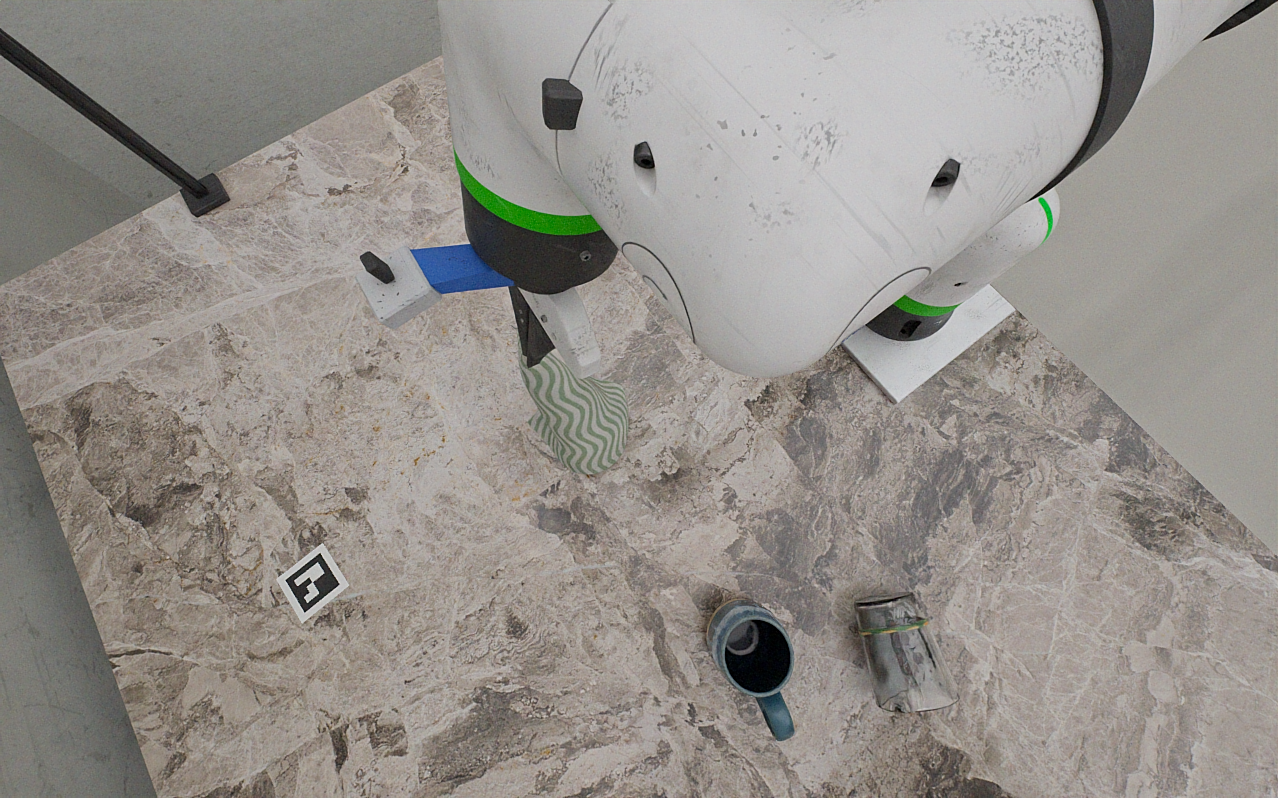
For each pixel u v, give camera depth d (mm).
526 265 281
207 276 782
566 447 622
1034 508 662
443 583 644
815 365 725
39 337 755
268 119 1527
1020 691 599
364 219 810
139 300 771
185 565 655
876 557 646
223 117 1453
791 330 140
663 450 691
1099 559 642
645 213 148
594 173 158
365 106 879
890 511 663
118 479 689
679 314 163
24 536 681
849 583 637
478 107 204
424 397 719
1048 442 687
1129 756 578
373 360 737
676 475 681
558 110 149
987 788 571
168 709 605
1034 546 648
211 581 648
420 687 609
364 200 821
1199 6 139
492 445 696
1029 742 583
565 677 610
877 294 144
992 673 605
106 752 615
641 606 633
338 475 687
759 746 586
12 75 1144
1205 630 616
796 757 582
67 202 1201
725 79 127
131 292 776
